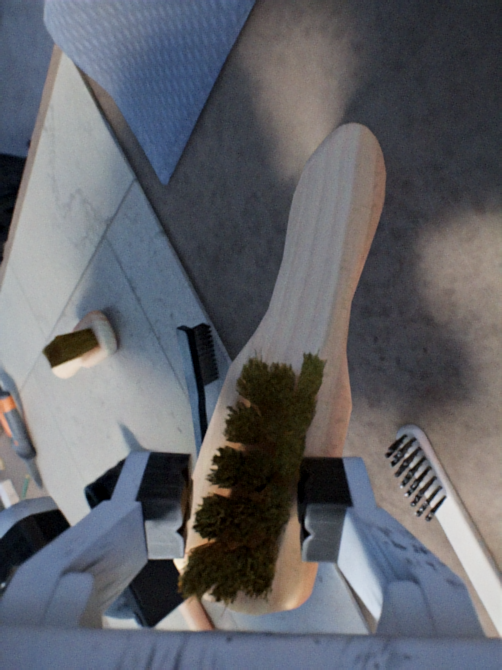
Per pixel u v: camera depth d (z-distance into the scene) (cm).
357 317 19.8
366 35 15.9
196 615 40.3
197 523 9.3
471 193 15.0
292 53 18.1
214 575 9.0
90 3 23.5
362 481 10.2
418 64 15.0
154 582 33.1
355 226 14.0
